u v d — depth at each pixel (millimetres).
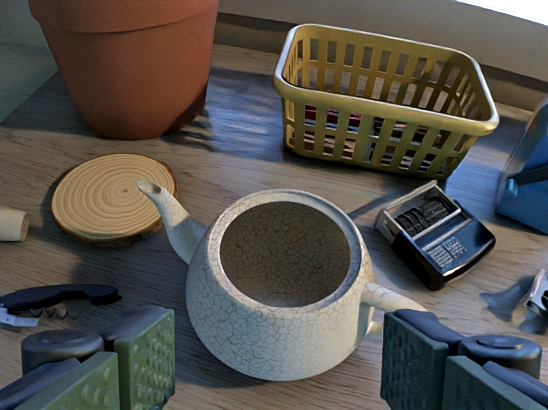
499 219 390
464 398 62
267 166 424
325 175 419
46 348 69
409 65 458
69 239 350
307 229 335
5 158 415
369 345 299
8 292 310
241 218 320
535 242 372
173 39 360
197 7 351
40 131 447
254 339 234
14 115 465
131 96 391
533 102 535
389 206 355
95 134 446
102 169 395
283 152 439
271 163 427
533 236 377
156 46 356
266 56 577
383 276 341
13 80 774
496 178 431
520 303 316
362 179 418
